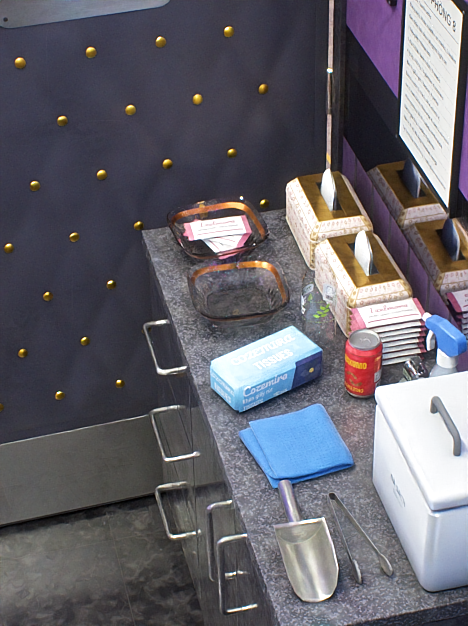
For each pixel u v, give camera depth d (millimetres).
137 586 3462
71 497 3613
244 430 2578
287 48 3051
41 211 3118
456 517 2203
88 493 3620
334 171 3214
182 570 3498
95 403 3455
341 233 2929
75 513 3657
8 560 3538
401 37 2626
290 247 3041
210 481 2784
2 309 3234
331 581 2297
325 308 2693
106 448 3551
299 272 2971
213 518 2824
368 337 2620
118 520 3634
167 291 2932
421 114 2597
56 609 3413
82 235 3182
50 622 3383
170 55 2989
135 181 3134
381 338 2697
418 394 2358
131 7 2907
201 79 3039
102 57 2951
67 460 3540
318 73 3109
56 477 3562
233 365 2633
